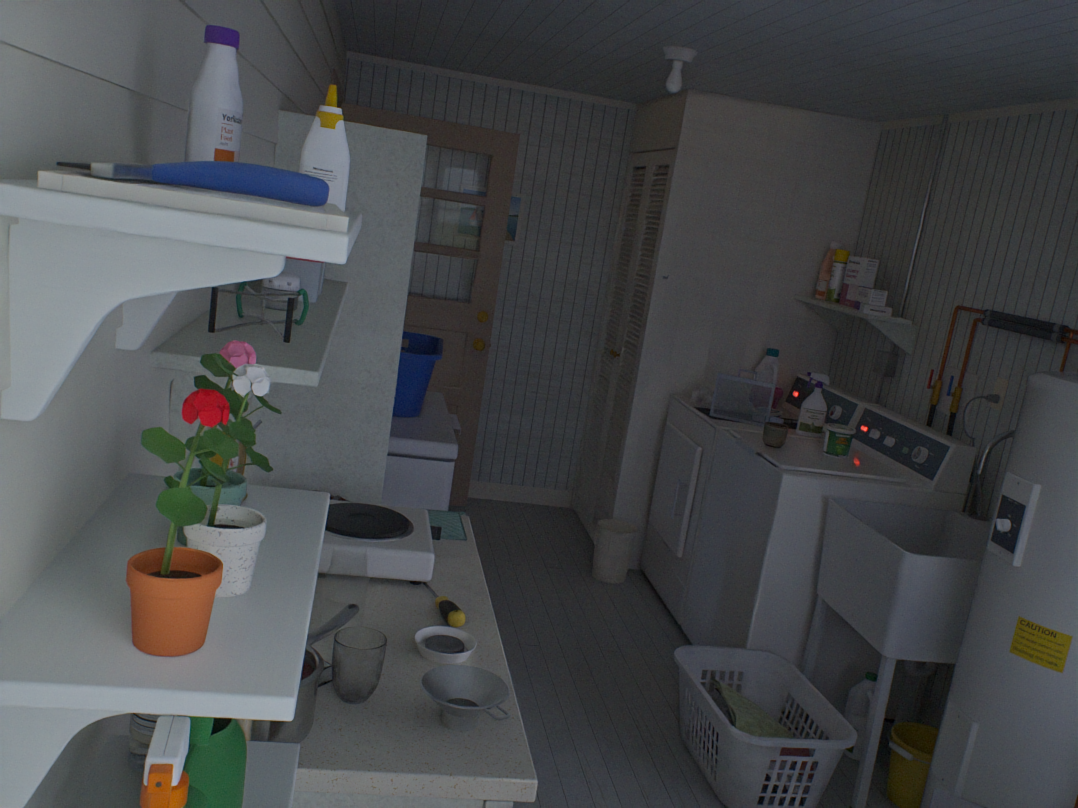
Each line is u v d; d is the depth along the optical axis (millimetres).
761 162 4676
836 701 3718
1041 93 3421
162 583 731
